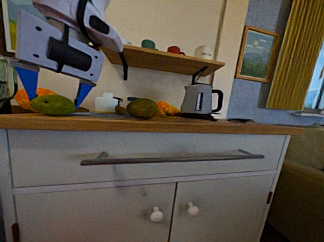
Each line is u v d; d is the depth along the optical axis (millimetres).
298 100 843
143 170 223
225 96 766
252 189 298
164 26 632
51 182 192
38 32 146
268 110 890
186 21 651
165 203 248
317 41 792
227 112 815
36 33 145
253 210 314
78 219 213
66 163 191
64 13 147
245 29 717
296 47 774
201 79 731
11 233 193
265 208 324
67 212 207
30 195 189
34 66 170
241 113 841
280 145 291
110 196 219
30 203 191
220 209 287
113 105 421
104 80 617
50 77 564
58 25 159
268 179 305
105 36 173
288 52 761
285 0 755
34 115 182
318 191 370
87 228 220
